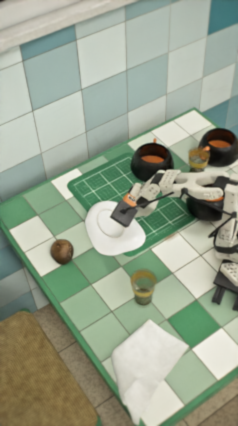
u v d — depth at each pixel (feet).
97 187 4.284
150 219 4.031
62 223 4.048
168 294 3.580
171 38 4.588
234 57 5.325
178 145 4.601
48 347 4.349
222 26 4.892
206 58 5.064
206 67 5.157
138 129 5.156
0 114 4.006
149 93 4.900
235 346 3.294
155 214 4.064
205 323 3.416
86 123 4.654
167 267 3.732
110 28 4.099
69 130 4.582
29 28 3.620
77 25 3.889
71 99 4.354
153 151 4.430
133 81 4.661
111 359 3.272
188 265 3.736
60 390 4.096
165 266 3.738
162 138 4.672
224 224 3.157
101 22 4.006
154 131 4.741
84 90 4.375
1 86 3.840
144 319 3.456
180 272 3.698
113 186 4.285
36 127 4.323
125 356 3.231
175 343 3.324
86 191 4.259
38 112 4.228
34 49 3.800
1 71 3.753
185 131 4.725
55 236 3.964
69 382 4.133
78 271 3.739
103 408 5.420
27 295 5.914
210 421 5.275
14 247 3.913
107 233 3.874
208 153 4.167
